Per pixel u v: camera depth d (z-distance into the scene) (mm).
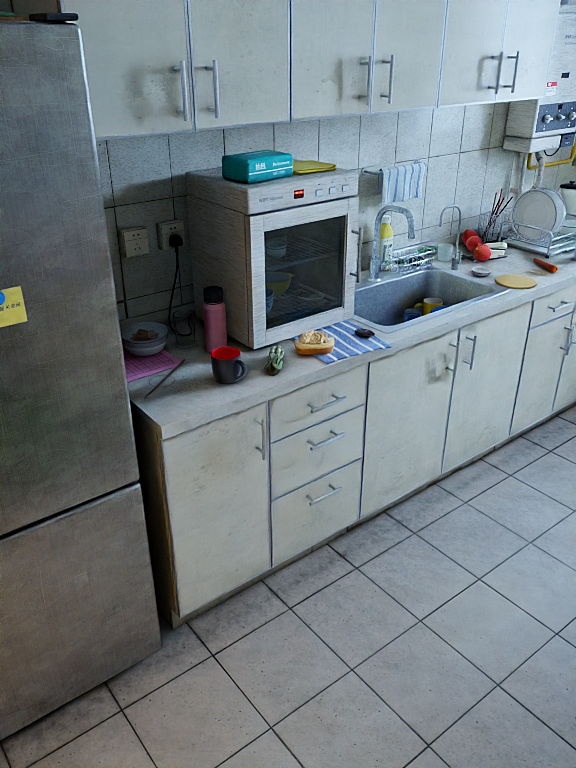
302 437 2046
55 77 1213
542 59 2488
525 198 2966
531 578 2290
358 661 1990
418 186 2685
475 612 2157
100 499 1638
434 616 2142
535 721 1816
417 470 2533
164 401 1778
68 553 1632
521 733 1785
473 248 2949
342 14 1870
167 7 1564
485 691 1898
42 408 1444
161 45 1588
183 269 2233
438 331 2247
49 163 1263
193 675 1948
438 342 2305
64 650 1742
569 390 3103
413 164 2642
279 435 1977
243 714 1836
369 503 2413
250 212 1837
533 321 2657
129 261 2099
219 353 1892
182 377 1902
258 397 1837
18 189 1245
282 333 2074
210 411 1747
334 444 2157
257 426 1905
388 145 2601
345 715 1833
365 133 2505
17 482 1473
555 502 2660
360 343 2103
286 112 1876
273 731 1793
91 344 1459
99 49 1505
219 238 1993
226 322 2108
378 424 2266
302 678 1938
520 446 3020
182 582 1954
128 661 1908
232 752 1739
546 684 1918
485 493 2713
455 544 2443
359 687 1911
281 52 1795
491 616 2142
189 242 2209
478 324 2419
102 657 1837
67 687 1798
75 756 1731
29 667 1690
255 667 1972
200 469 1830
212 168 2084
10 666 1651
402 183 2619
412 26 2043
